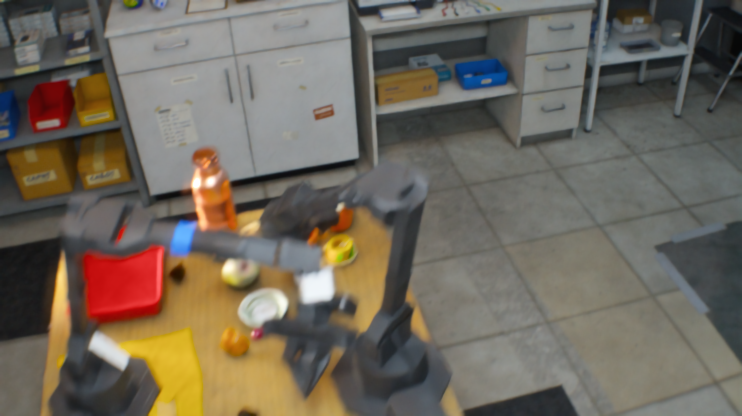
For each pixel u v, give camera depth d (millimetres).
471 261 2843
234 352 1303
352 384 1251
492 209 3106
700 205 3062
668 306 2584
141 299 1456
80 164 3077
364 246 1568
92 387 1166
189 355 1331
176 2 2859
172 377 1289
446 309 2637
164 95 2892
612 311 2582
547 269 2783
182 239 1003
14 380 2417
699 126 3597
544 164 3366
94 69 3186
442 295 2697
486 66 3447
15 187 3190
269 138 3142
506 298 2668
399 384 1188
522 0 3092
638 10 3633
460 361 2434
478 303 2654
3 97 2992
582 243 2898
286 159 3230
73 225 962
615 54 3410
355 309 1126
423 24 2928
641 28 3628
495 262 2831
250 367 1305
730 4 3843
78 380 1155
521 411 2248
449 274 2788
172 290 1479
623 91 3920
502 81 3336
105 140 3234
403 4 3053
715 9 3705
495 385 2343
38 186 3070
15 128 2921
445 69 3400
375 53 3510
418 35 3479
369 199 970
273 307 1417
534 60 3182
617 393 2282
